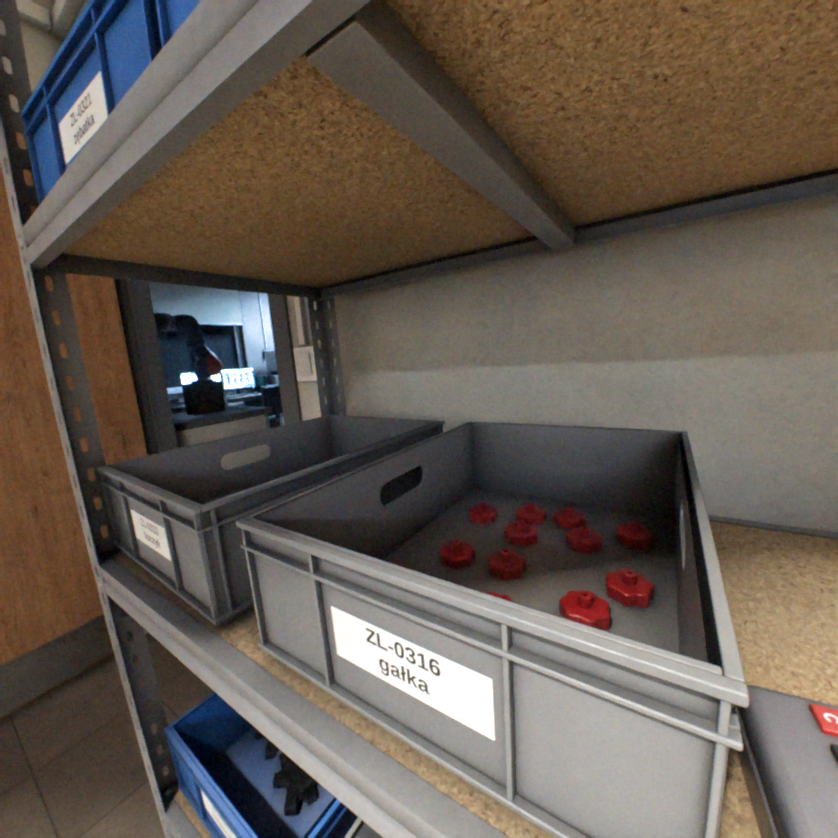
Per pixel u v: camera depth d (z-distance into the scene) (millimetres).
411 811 182
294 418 985
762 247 435
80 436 456
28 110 363
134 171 230
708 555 183
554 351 592
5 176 387
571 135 265
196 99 176
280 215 371
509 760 167
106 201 266
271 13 141
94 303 1418
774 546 386
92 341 1417
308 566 236
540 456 523
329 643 240
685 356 497
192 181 289
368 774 200
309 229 417
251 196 324
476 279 643
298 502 304
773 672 242
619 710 139
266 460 648
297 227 408
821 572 338
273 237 434
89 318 1407
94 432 467
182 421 1889
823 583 323
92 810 945
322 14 135
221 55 161
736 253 450
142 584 401
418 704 202
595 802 152
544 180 336
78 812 941
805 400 438
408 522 438
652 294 506
